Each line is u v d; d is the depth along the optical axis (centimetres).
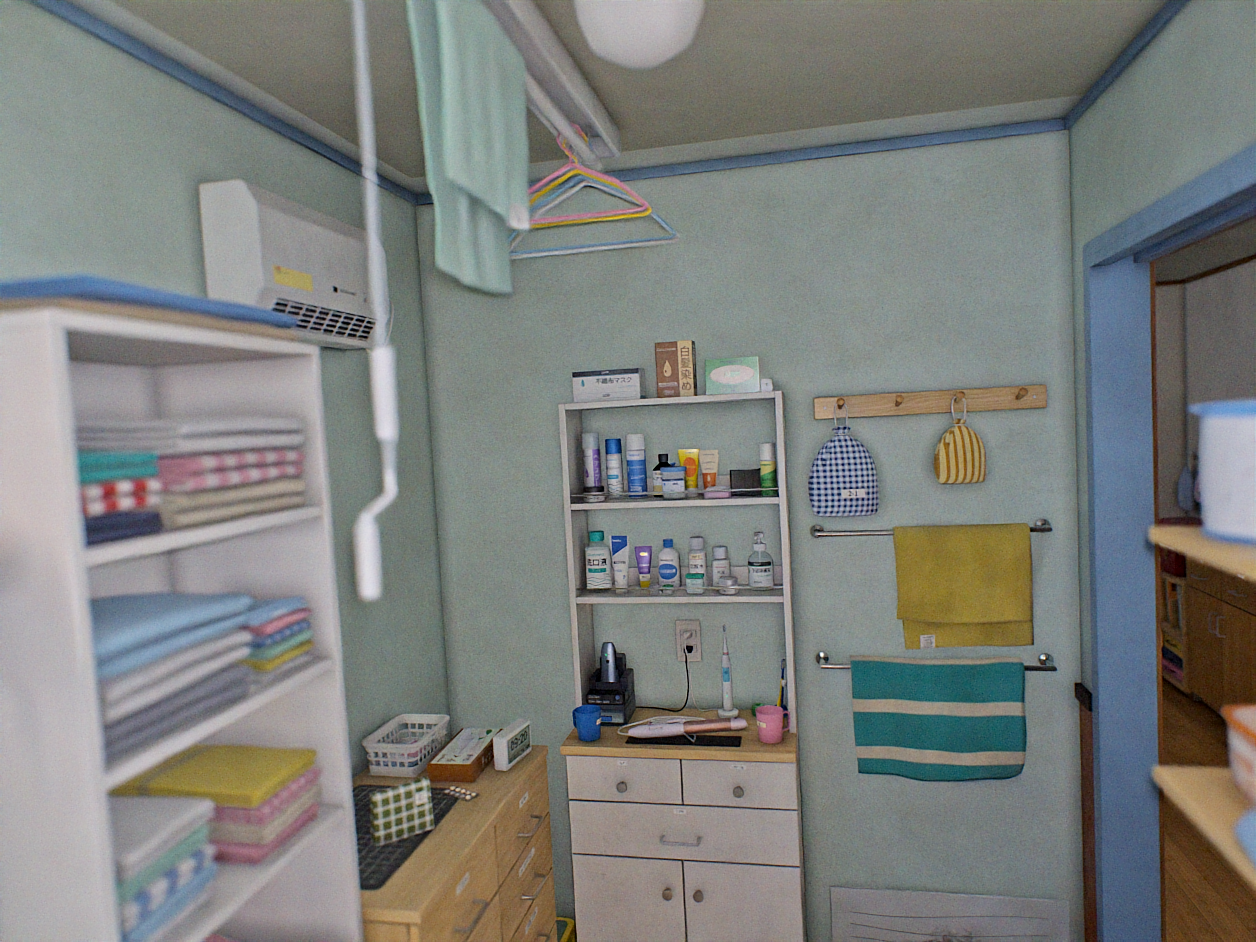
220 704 126.4
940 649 245.1
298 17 151.1
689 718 247.0
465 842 182.2
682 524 258.7
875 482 240.0
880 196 240.1
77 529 100.4
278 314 142.3
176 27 152.3
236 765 144.1
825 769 254.6
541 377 265.0
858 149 239.3
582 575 256.3
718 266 251.1
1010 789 243.7
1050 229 231.4
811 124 222.1
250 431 136.4
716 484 249.8
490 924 191.2
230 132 182.7
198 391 155.7
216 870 133.8
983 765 231.9
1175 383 577.5
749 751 225.8
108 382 147.1
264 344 136.6
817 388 247.4
